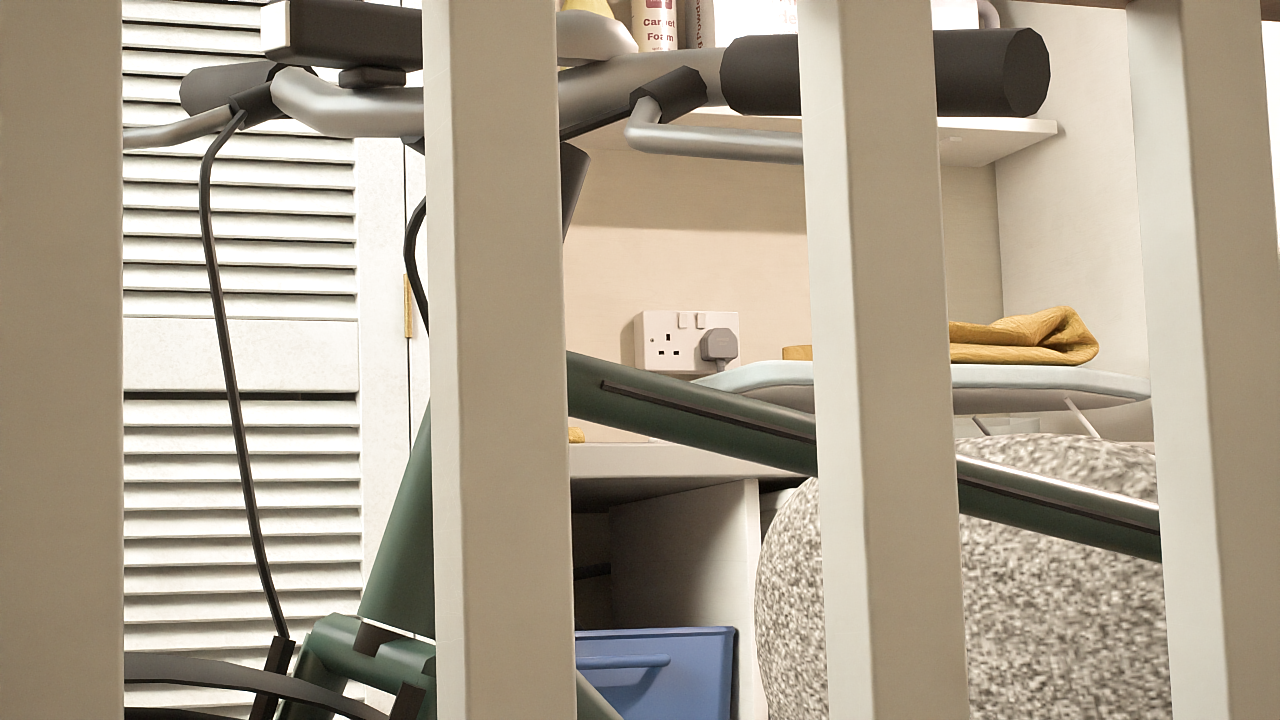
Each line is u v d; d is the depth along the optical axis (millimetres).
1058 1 701
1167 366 678
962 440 1487
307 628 2068
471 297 579
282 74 1017
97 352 542
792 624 1618
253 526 919
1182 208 672
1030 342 2523
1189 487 666
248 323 2077
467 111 586
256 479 2060
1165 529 678
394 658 905
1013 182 3155
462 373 576
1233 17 681
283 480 2070
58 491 534
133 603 2015
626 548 2713
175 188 2086
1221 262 667
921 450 621
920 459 620
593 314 2959
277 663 950
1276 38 2672
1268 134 680
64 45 550
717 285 3030
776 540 1632
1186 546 667
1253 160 676
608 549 2919
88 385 540
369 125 933
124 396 2720
